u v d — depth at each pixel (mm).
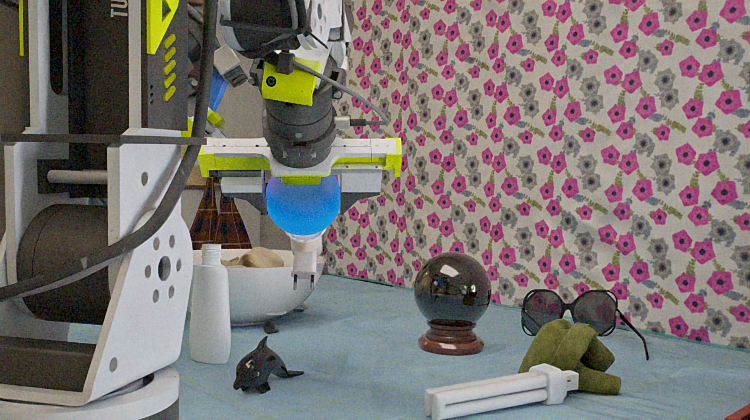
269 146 671
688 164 1019
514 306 1257
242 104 2050
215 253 833
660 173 1056
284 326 1054
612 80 1115
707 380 818
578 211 1155
